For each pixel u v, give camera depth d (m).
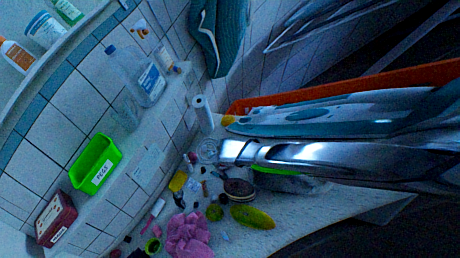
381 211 0.780
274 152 0.318
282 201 0.483
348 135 0.495
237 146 0.341
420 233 0.824
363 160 0.252
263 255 0.458
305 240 0.882
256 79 1.041
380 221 0.827
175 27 0.659
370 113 0.475
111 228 0.907
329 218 0.448
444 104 0.433
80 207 0.609
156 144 0.827
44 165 0.668
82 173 0.686
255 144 0.318
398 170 0.250
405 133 0.283
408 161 0.249
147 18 0.599
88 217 0.560
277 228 0.464
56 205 0.619
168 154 0.885
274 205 0.486
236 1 0.609
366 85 0.761
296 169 0.281
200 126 0.843
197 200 0.695
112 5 0.536
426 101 0.437
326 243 0.863
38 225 0.641
